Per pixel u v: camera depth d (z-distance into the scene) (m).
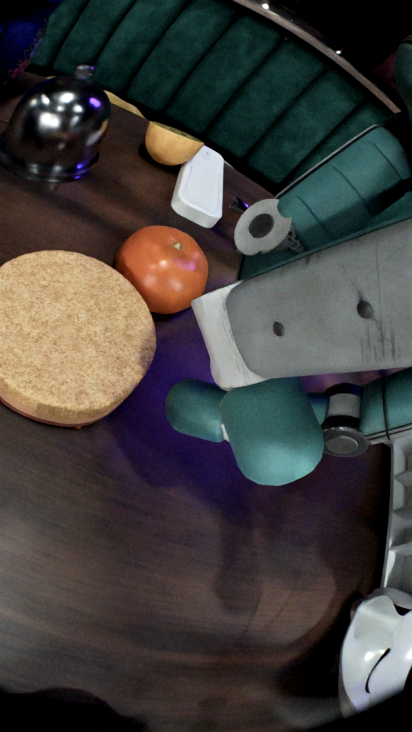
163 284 0.176
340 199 0.075
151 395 0.177
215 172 0.312
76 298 0.149
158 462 0.162
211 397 0.123
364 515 0.217
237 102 0.876
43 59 0.763
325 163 0.077
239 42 0.701
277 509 0.183
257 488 0.183
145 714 0.088
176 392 0.126
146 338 0.158
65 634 0.099
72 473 0.138
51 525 0.122
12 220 0.179
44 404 0.122
